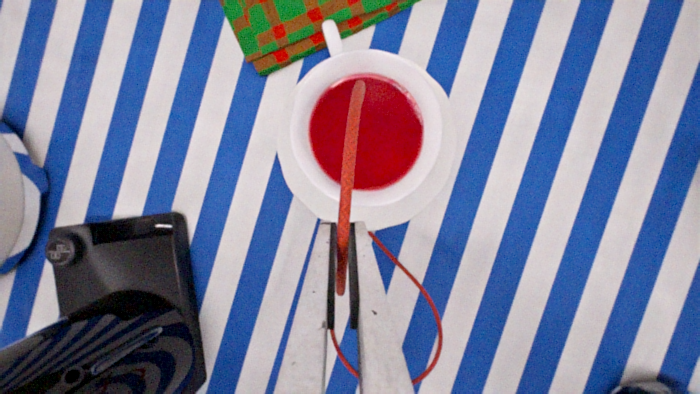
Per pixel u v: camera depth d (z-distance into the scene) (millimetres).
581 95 239
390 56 186
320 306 65
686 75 234
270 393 261
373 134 202
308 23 242
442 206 248
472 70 243
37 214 258
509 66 241
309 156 198
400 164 201
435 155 186
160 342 210
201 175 259
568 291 243
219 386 264
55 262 238
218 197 259
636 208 238
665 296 239
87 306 214
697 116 234
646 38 235
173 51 258
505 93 242
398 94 200
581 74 238
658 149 236
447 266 249
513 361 247
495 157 244
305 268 256
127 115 262
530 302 245
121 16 260
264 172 256
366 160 202
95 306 211
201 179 260
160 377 203
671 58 234
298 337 58
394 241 251
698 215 236
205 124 258
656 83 235
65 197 268
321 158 204
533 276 245
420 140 199
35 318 272
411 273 251
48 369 156
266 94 254
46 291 271
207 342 263
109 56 262
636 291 240
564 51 239
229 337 262
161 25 258
